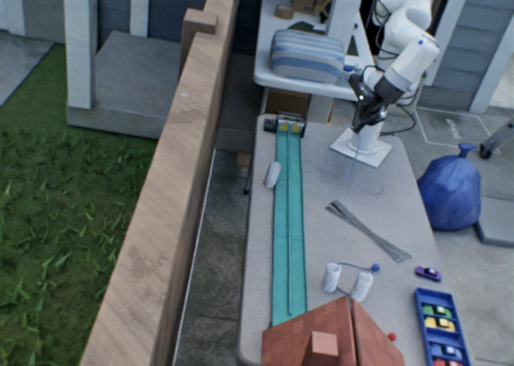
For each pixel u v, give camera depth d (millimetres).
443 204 2981
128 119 3330
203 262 2649
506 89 4882
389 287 1651
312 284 1608
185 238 1399
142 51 3965
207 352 2260
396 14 1552
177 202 976
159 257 865
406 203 2002
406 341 1502
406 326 1543
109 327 750
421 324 1537
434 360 1462
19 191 2796
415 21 1635
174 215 948
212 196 3055
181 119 1197
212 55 1477
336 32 2923
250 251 1673
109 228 2699
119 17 4120
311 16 3383
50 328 2236
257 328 1451
